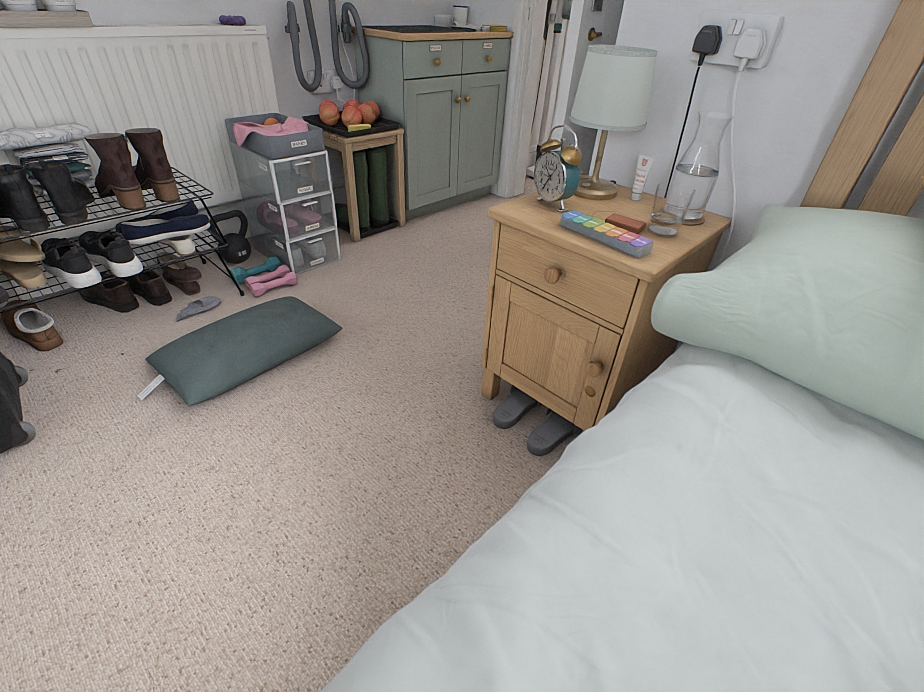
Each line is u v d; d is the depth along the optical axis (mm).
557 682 334
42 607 881
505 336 1215
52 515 1029
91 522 1021
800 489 490
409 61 1946
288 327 1442
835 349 551
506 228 1057
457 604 381
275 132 1770
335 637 864
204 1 1672
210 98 1733
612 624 368
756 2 911
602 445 523
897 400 522
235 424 1262
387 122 2111
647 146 1163
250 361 1341
